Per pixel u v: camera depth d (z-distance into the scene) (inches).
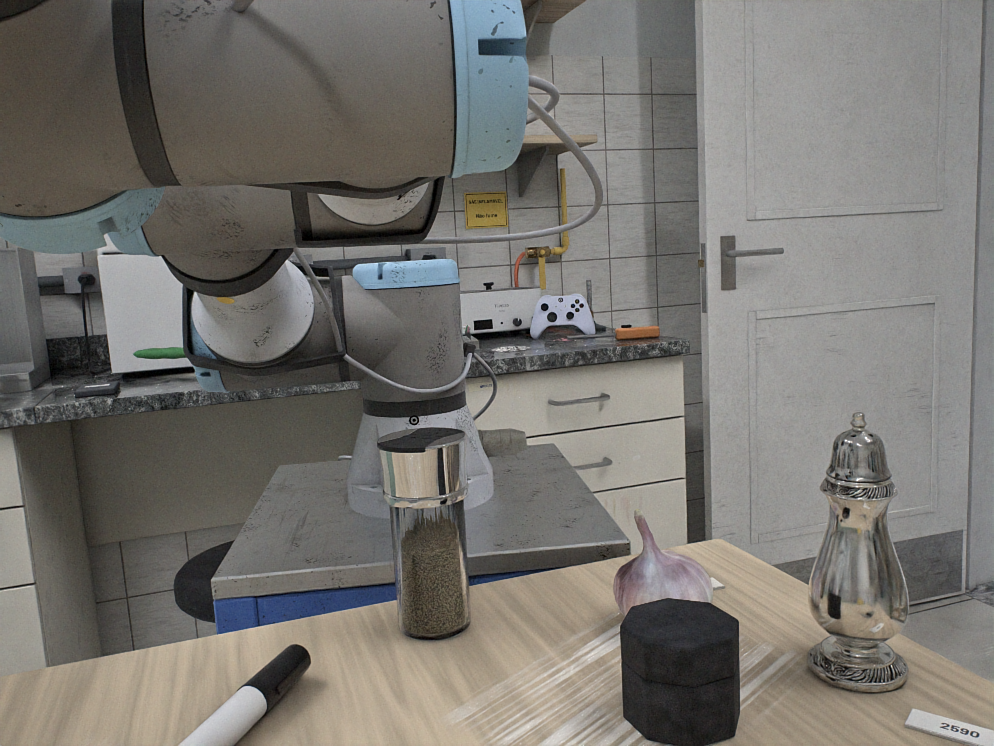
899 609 15.32
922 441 92.39
